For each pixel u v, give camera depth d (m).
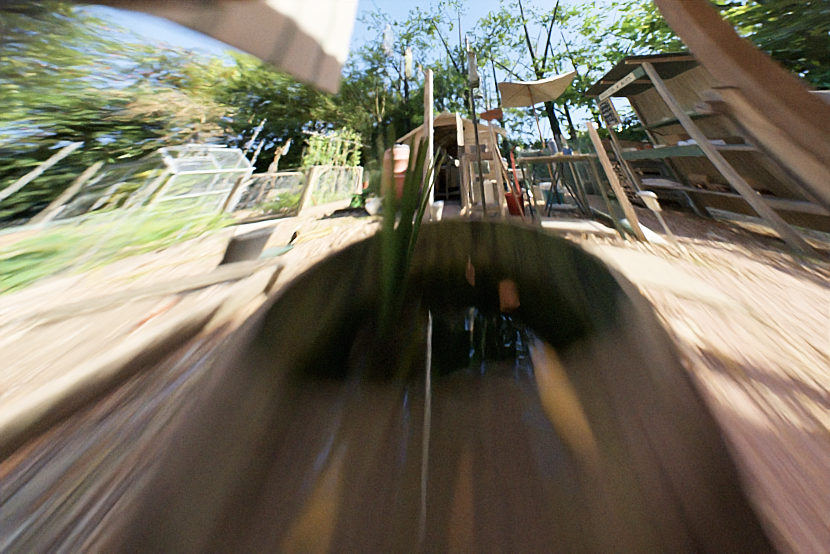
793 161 0.962
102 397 0.939
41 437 0.881
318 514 0.141
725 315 1.004
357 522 0.136
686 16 1.224
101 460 0.722
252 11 0.462
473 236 0.684
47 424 0.882
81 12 0.179
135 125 8.051
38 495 0.730
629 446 0.158
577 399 0.304
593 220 2.147
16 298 2.364
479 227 0.691
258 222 4.171
